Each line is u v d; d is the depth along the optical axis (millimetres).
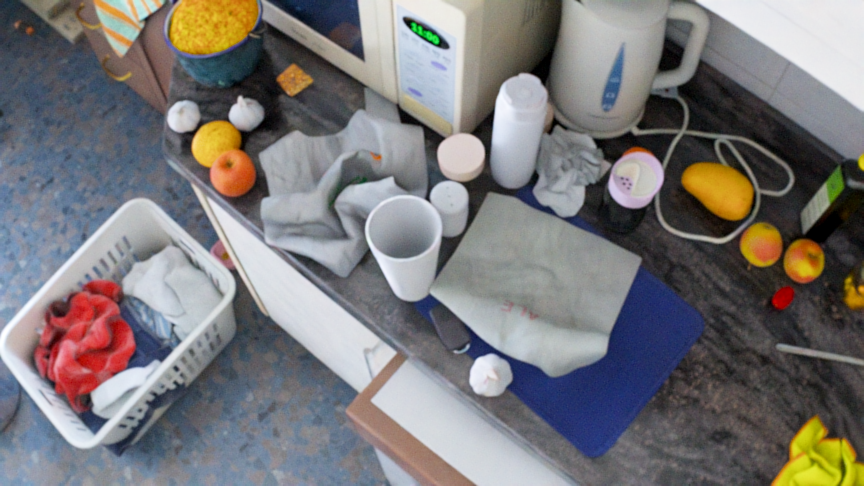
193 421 1782
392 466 1305
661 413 902
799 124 1030
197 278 1768
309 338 1558
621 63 938
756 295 975
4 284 1945
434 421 949
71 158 2144
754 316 961
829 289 978
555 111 1093
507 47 993
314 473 1731
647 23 889
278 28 1167
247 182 1014
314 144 1054
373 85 1097
